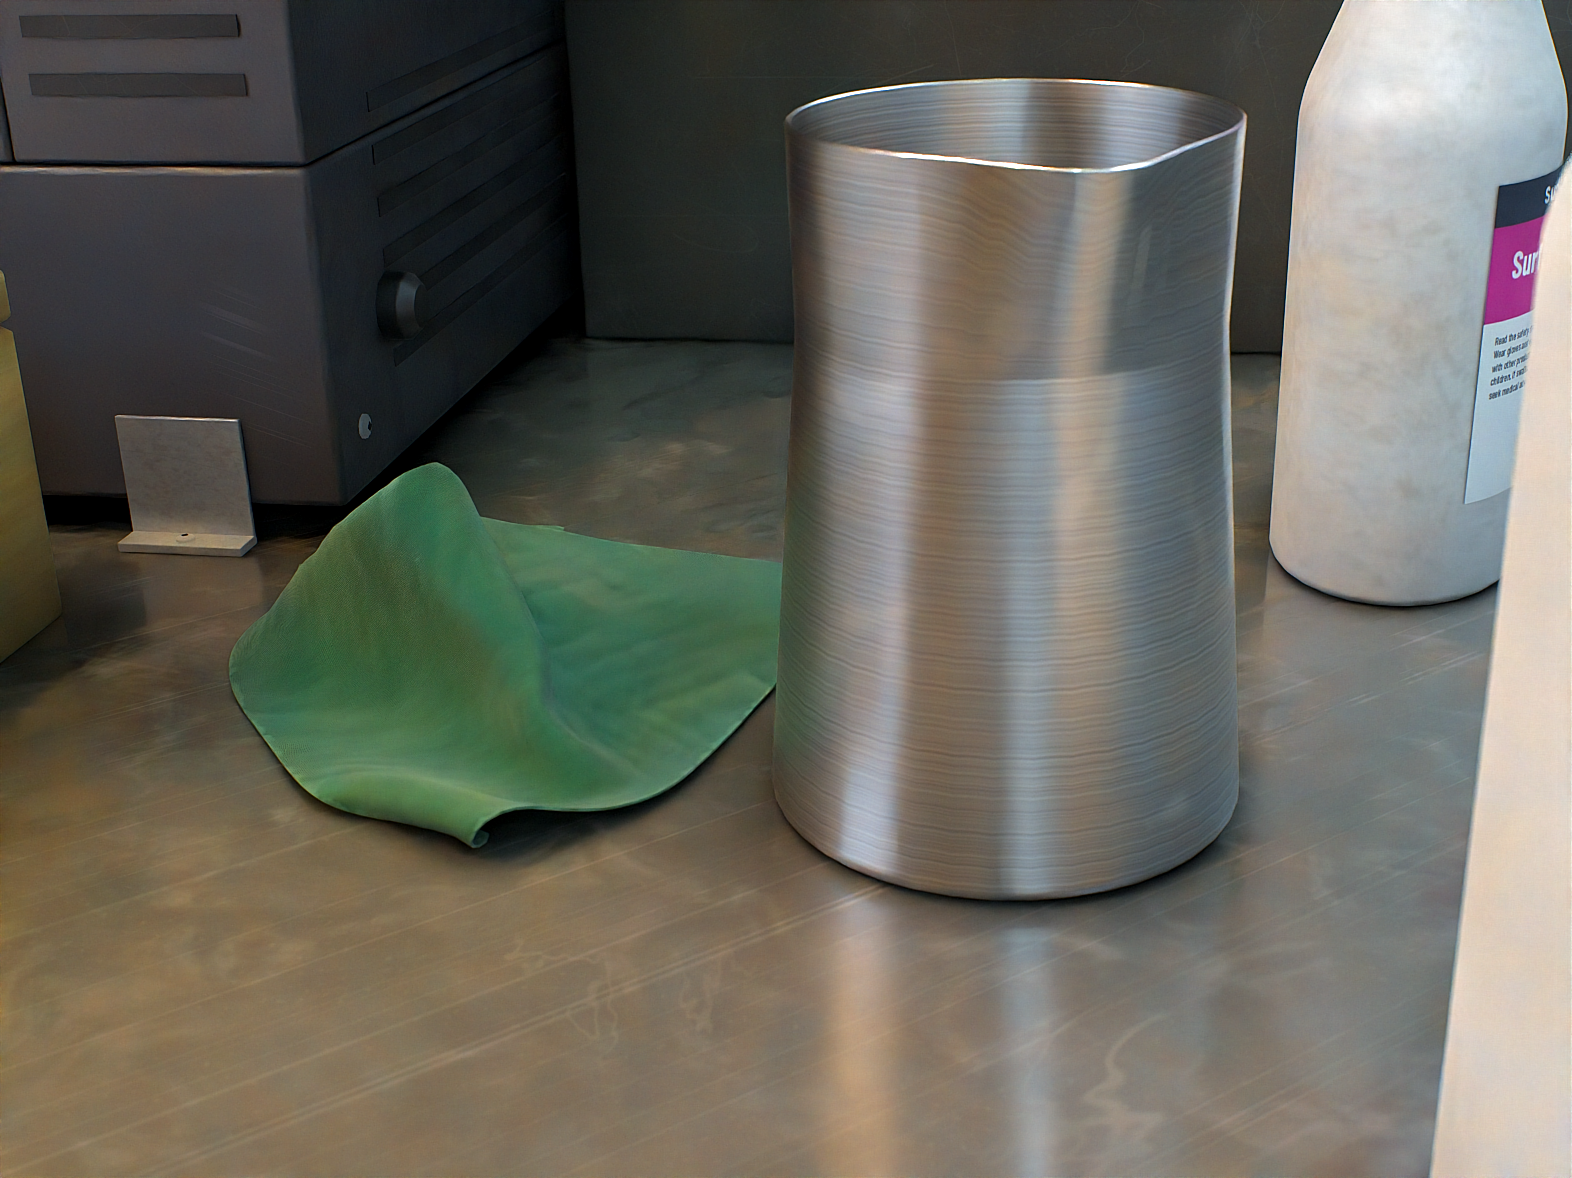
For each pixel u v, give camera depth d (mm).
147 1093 367
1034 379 381
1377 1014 379
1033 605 395
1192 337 391
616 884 430
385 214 632
